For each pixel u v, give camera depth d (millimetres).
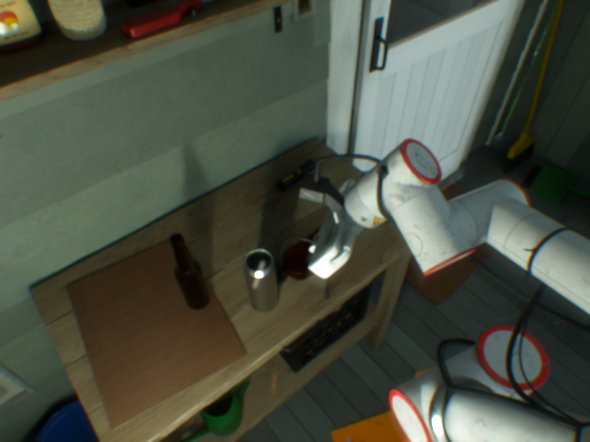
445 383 633
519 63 2184
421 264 604
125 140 990
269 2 800
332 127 1466
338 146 1558
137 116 968
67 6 642
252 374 1441
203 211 1202
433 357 1704
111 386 873
